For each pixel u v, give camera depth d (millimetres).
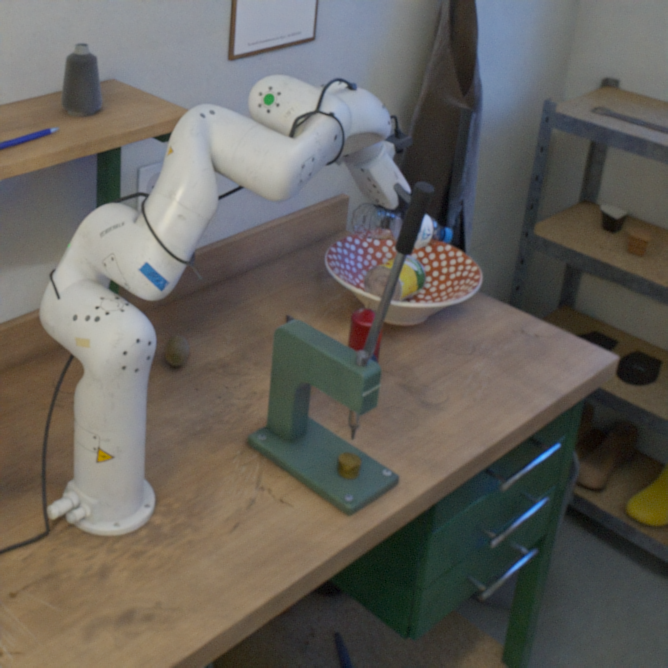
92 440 1354
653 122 2405
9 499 1446
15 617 1256
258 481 1493
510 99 2592
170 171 1330
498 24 2452
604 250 2498
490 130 2573
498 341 1853
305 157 1344
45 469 1400
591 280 2817
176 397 1675
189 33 1812
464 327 1894
